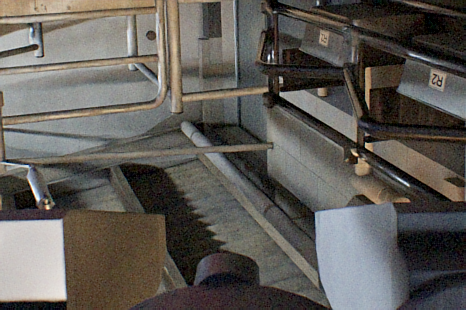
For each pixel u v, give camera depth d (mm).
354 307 170
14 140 5698
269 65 2591
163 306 110
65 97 5764
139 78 5917
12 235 138
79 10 3452
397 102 2599
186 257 4593
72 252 144
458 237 136
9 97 5636
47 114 3469
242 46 5896
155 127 5912
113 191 5763
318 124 2863
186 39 5984
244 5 5771
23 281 139
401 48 2236
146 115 5983
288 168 4534
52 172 5719
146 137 5859
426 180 3102
